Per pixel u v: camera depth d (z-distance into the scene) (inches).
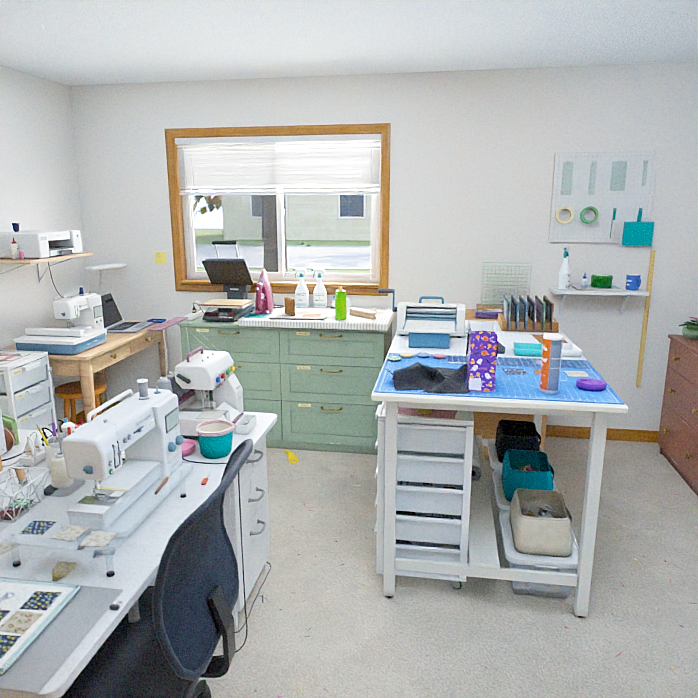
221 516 69.83
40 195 157.25
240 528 82.93
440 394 88.16
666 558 109.74
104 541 56.67
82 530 58.57
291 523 122.09
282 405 154.81
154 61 139.04
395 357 106.60
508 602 97.86
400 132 155.36
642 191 148.27
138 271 176.41
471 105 151.06
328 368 150.41
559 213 152.64
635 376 159.53
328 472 145.01
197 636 58.25
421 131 154.45
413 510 98.80
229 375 95.49
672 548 112.88
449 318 127.06
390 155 157.08
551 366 87.05
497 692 79.95
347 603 97.75
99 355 144.33
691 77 141.67
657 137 145.75
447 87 151.03
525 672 83.33
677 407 142.58
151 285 176.73
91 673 59.33
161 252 173.82
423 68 147.32
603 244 153.35
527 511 104.95
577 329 159.26
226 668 62.92
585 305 157.52
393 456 92.93
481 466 129.77
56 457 72.77
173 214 170.06
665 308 154.39
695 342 140.10
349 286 165.11
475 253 159.17
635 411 161.63
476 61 140.11
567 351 109.01
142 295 177.94
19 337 140.88
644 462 149.96
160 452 73.78
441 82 151.00
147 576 57.15
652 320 155.59
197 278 176.26
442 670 83.73
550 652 87.00
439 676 82.68
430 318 126.89
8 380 125.00
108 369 185.53
